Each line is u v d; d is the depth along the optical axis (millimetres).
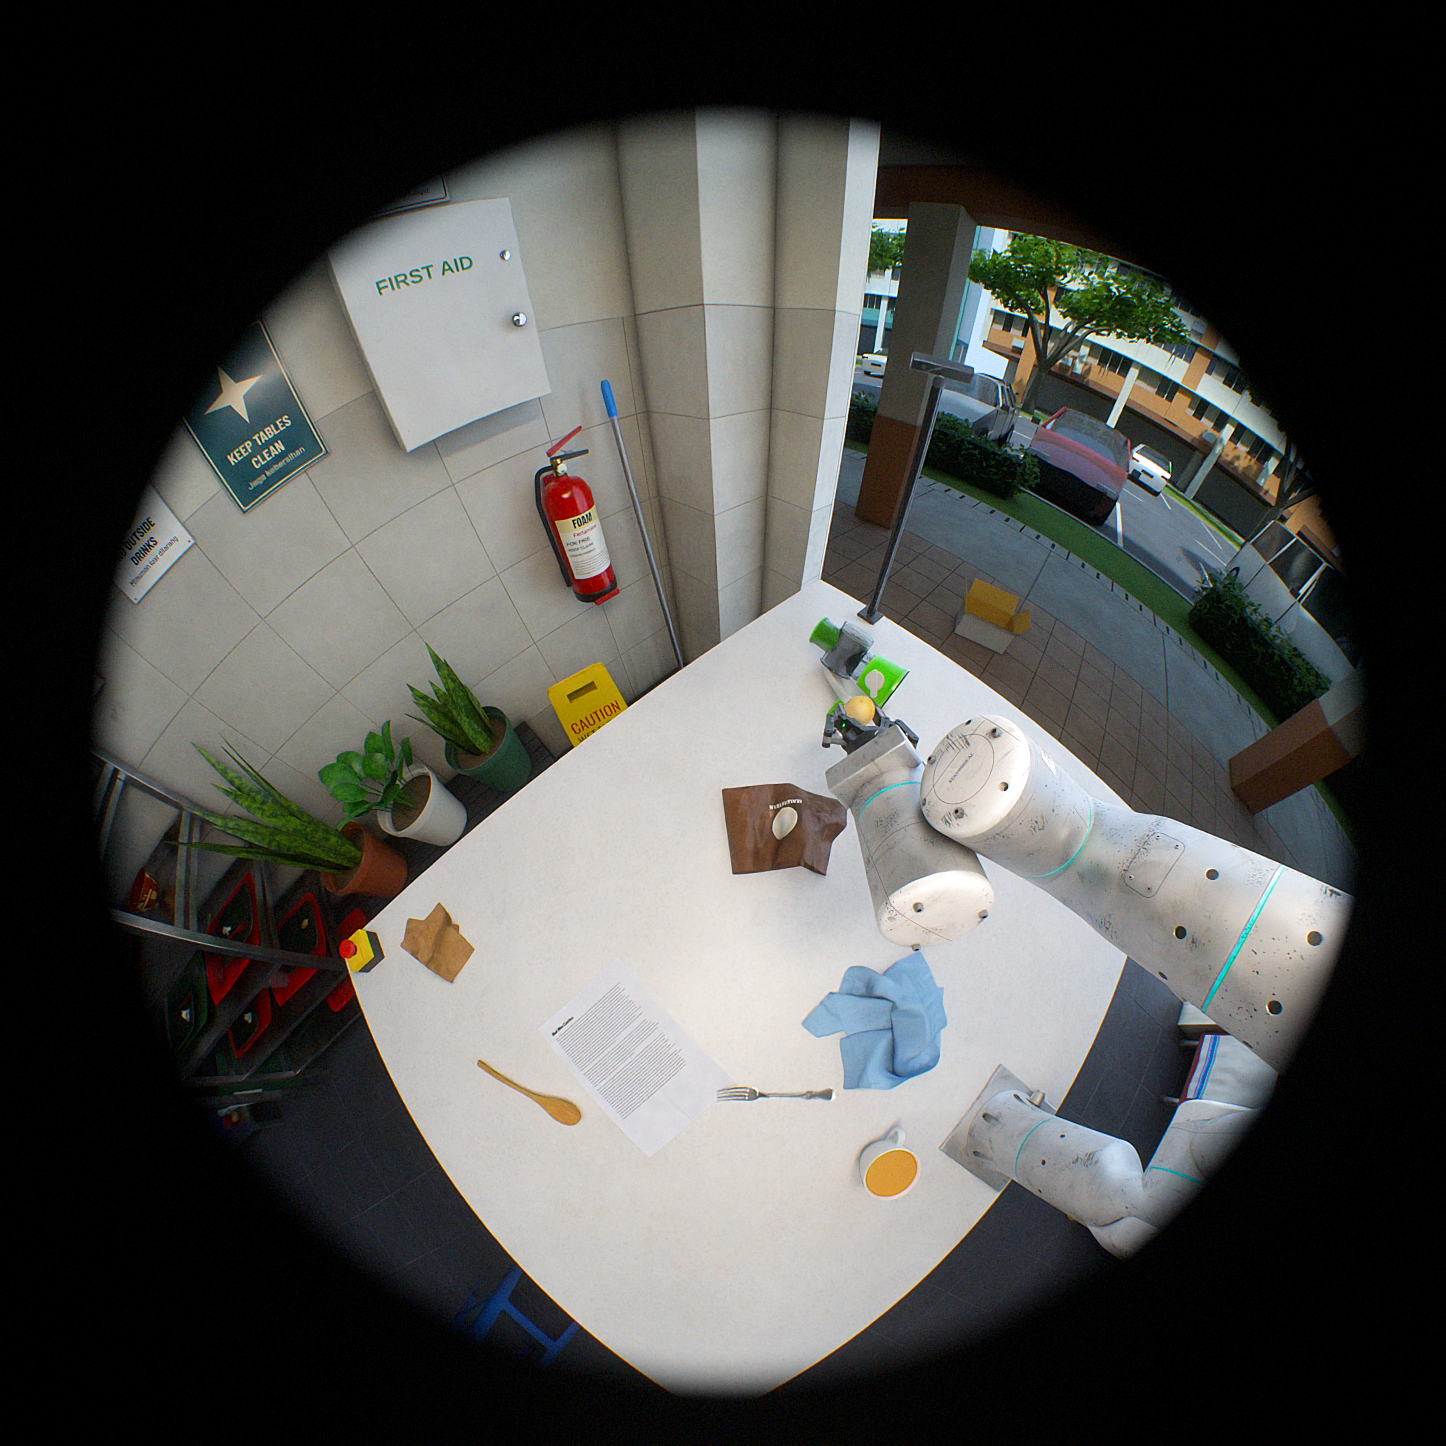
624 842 695
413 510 640
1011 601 1920
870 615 1005
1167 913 125
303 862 682
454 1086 438
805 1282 267
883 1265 272
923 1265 259
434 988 531
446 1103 417
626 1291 253
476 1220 614
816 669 912
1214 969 87
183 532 220
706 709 853
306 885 852
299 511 423
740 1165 402
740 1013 538
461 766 1048
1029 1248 471
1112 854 182
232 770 526
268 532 388
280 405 256
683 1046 510
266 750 604
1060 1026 465
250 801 486
